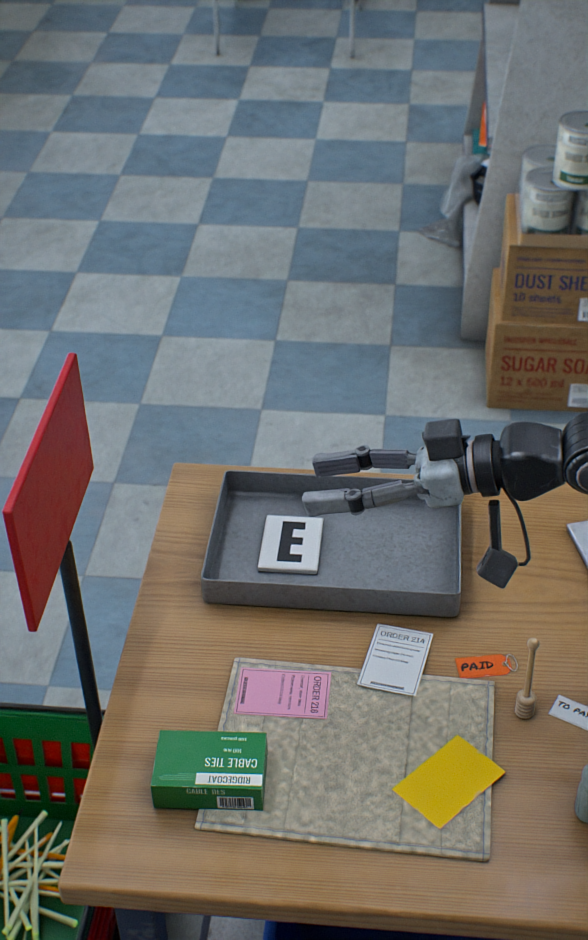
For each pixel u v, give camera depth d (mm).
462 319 3268
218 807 1263
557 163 2703
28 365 3245
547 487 921
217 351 3282
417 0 5226
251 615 1476
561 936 1178
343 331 3345
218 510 1567
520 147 2957
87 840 1245
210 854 1231
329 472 991
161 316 3414
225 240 3724
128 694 1387
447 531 1576
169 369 3223
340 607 1472
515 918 1174
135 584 2630
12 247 3711
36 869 1881
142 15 5140
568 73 2836
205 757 1271
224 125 4330
